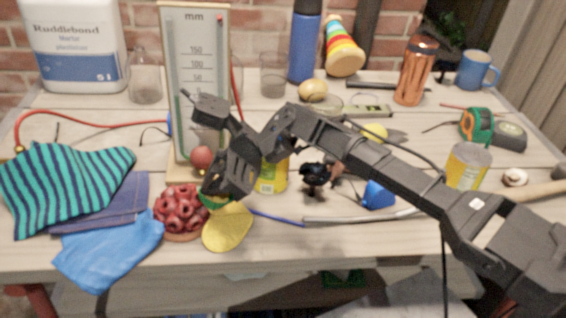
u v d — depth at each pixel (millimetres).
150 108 991
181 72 693
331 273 1276
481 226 423
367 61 1259
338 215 769
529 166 938
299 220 751
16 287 652
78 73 971
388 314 831
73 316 1117
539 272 375
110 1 910
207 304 1164
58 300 1135
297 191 809
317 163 781
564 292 366
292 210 769
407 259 721
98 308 1128
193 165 771
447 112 1096
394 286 884
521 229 419
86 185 710
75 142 868
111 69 979
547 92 1133
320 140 540
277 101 1061
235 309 1184
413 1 1222
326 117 556
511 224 423
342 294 1225
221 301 1175
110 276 628
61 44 923
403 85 1064
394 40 1298
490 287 1390
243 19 1200
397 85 1086
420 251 719
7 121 903
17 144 688
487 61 1175
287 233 725
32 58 1207
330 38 1154
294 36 1048
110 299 1151
